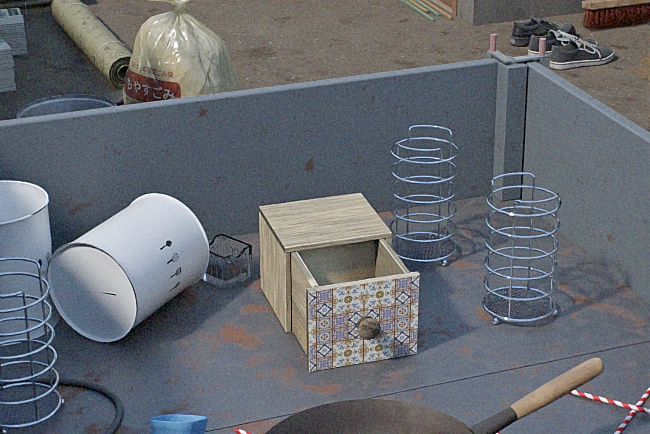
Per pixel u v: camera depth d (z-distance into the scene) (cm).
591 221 238.5
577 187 241.3
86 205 237.0
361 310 204.1
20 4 567.8
